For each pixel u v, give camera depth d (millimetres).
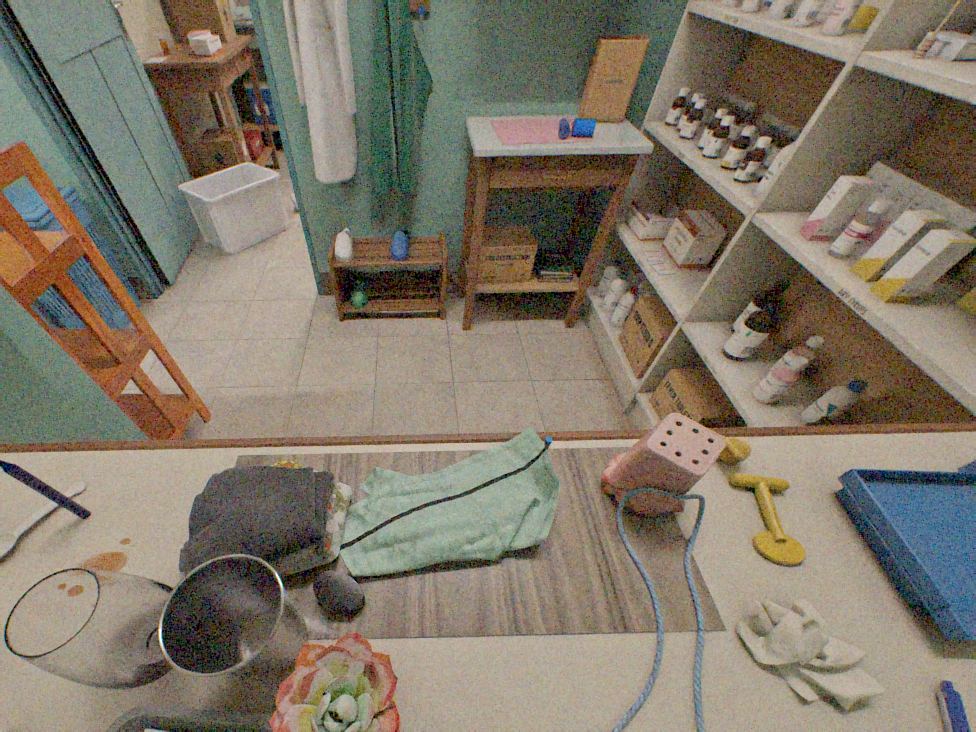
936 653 324
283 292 2309
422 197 1869
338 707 230
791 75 1175
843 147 913
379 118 1557
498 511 386
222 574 285
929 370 689
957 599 327
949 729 289
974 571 341
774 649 313
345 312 2184
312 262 2119
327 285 2236
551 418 1707
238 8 3081
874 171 917
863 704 304
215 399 1799
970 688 309
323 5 1302
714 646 329
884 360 959
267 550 332
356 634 259
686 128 1337
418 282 2212
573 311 1988
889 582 358
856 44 818
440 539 360
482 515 385
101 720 303
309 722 239
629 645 330
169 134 2431
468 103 1587
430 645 332
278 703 237
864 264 832
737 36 1308
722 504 407
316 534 332
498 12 1385
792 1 987
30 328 870
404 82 1473
